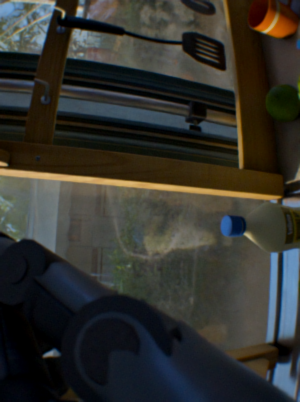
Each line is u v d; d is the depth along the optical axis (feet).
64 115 1.655
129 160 1.354
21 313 0.254
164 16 10.650
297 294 1.426
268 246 1.117
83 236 17.064
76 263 16.749
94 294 0.185
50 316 0.176
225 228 1.121
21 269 0.208
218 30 11.621
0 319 0.222
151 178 1.371
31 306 0.188
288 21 1.469
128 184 1.407
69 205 11.648
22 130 1.567
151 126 1.811
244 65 1.810
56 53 1.412
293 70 1.593
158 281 8.675
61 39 1.434
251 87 1.788
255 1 1.560
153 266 9.519
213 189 1.465
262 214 1.137
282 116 1.481
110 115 1.740
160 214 9.930
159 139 1.808
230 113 2.022
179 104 1.755
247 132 1.703
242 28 1.890
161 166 1.397
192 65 11.479
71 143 1.640
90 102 1.712
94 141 1.683
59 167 1.251
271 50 1.810
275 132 1.776
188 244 8.843
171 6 12.012
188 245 8.852
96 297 0.183
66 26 1.365
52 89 1.373
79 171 1.275
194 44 1.567
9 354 0.174
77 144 1.650
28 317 0.191
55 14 1.450
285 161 1.668
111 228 17.654
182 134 1.861
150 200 9.781
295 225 1.145
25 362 0.171
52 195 13.401
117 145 1.722
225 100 2.045
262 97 1.803
